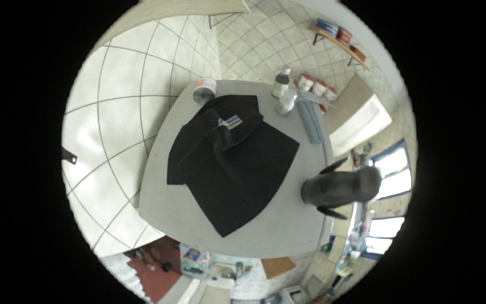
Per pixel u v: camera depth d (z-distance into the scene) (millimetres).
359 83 360
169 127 300
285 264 802
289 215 200
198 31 295
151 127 289
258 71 842
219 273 627
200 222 196
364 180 58
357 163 1040
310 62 573
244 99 336
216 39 528
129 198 181
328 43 296
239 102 331
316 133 289
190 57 370
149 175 236
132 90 158
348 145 1051
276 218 200
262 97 347
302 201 212
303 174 239
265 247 169
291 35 396
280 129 292
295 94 233
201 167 247
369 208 562
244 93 355
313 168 244
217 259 760
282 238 177
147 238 200
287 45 502
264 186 229
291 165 250
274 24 342
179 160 253
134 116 199
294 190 225
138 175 238
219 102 333
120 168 160
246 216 202
